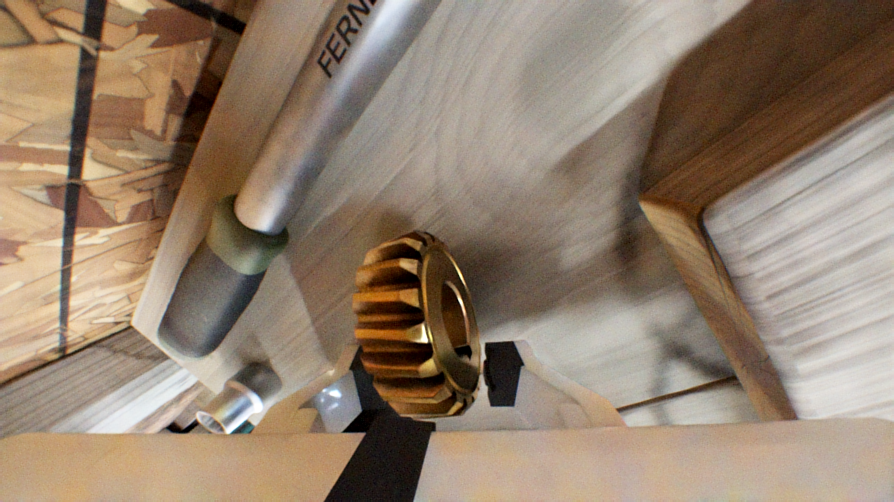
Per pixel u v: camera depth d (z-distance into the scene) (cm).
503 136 8.8
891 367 5.9
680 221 6.5
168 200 16.3
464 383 8.5
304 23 8.5
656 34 6.8
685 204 6.2
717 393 11.5
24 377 19.8
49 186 10.9
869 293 5.4
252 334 17.5
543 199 9.5
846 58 5.4
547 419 7.7
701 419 12.4
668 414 12.7
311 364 17.6
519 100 8.2
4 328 15.2
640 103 7.5
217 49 11.1
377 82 7.7
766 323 6.2
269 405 21.7
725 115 7.2
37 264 13.4
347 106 7.9
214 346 16.8
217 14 10.0
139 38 9.0
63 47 7.9
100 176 12.1
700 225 5.8
